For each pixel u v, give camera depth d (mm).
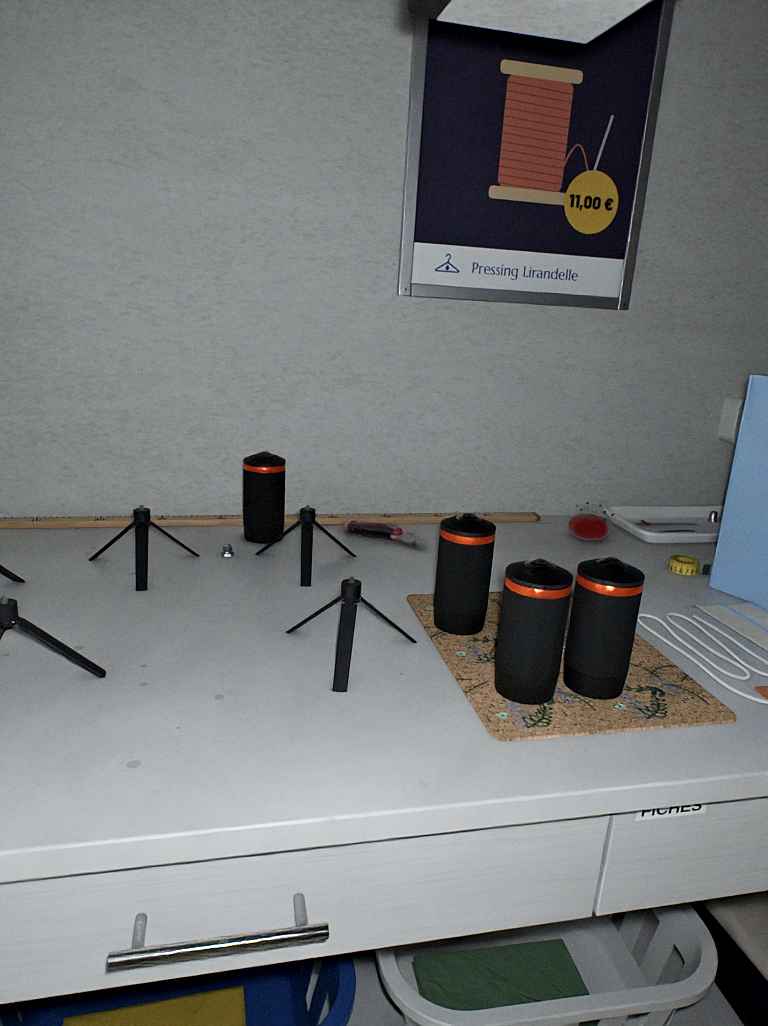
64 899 565
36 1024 1061
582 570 735
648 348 1390
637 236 1304
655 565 1179
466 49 1155
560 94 1208
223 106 1111
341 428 1303
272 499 1142
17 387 1165
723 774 646
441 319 1284
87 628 843
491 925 674
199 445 1256
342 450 1315
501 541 1251
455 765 635
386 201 1205
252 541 1163
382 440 1327
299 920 586
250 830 548
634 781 628
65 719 666
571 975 1193
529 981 1178
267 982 1161
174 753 627
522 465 1404
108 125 1086
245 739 653
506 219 1249
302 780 602
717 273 1375
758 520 1023
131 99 1082
